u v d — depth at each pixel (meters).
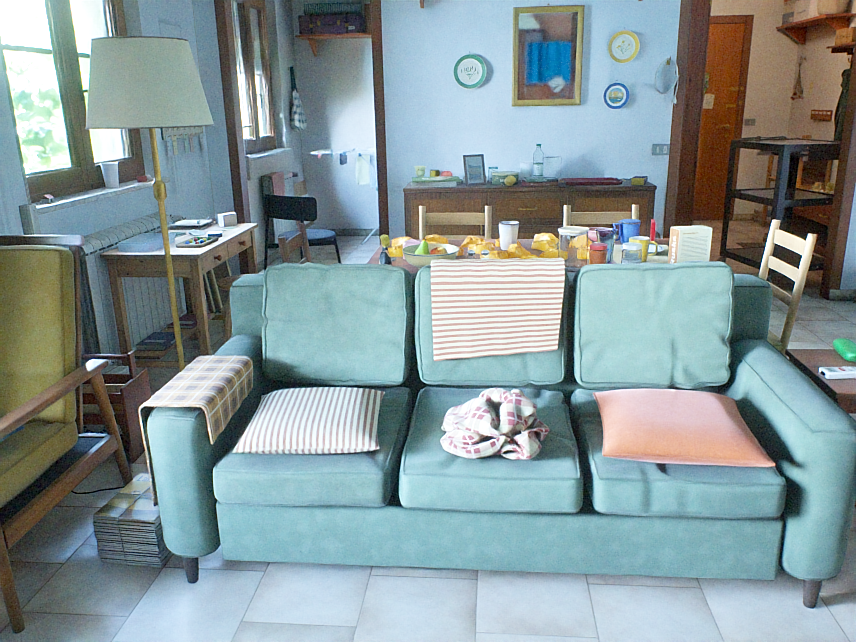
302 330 2.402
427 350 2.394
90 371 2.318
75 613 2.079
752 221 8.270
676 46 4.675
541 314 2.318
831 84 6.998
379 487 1.958
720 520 1.946
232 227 4.142
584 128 4.872
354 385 2.629
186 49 2.310
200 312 3.535
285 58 7.052
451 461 1.994
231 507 2.069
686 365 2.317
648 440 1.891
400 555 2.063
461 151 4.987
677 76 4.687
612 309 2.321
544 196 4.580
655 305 2.307
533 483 1.911
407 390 2.497
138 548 2.269
